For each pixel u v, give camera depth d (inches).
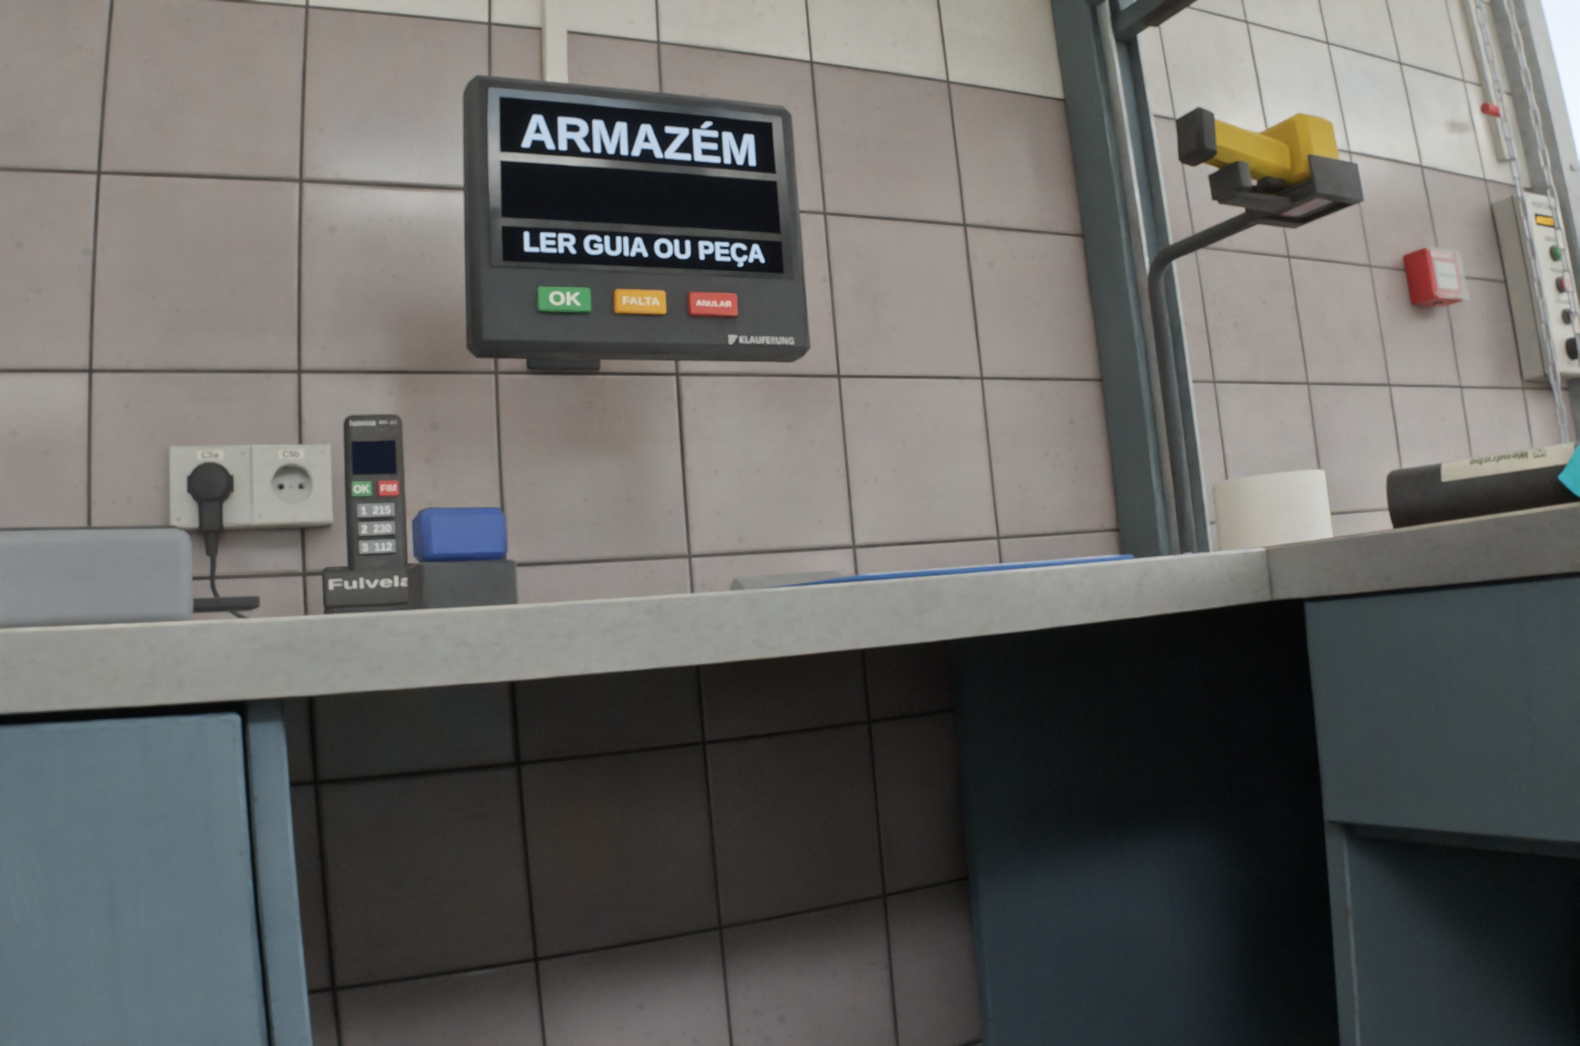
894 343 58.20
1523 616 27.32
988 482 59.28
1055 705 53.25
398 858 44.14
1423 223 79.51
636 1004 47.18
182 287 44.06
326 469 44.02
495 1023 44.54
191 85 45.32
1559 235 82.73
